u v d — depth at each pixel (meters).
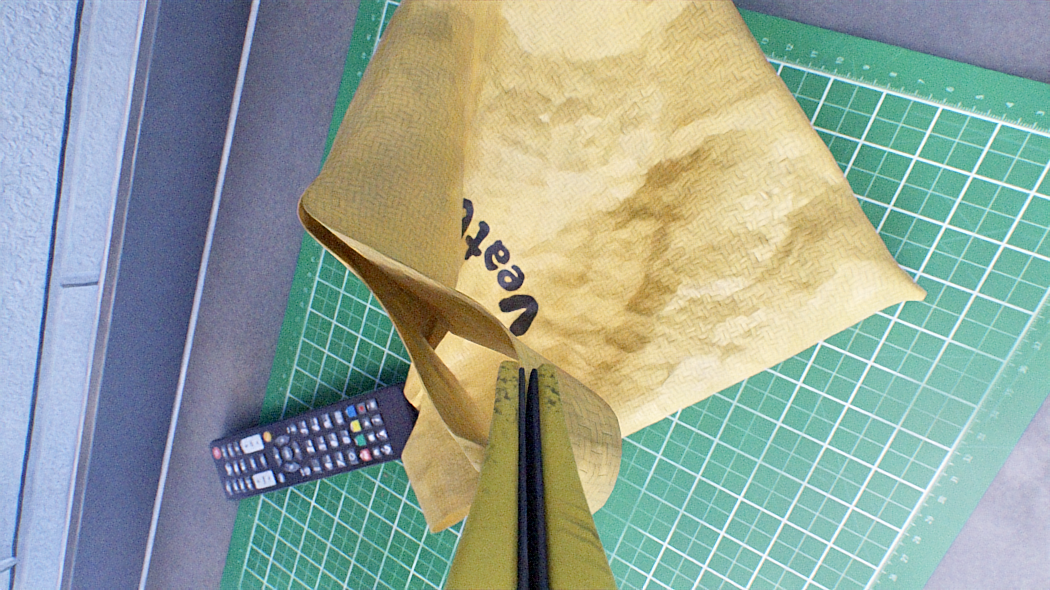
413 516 0.415
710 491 0.328
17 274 0.369
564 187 0.321
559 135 0.306
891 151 0.275
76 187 0.380
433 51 0.234
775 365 0.307
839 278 0.257
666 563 0.344
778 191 0.264
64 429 0.442
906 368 0.283
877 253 0.251
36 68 0.334
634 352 0.308
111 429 0.458
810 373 0.300
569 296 0.339
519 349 0.114
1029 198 0.256
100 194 0.395
